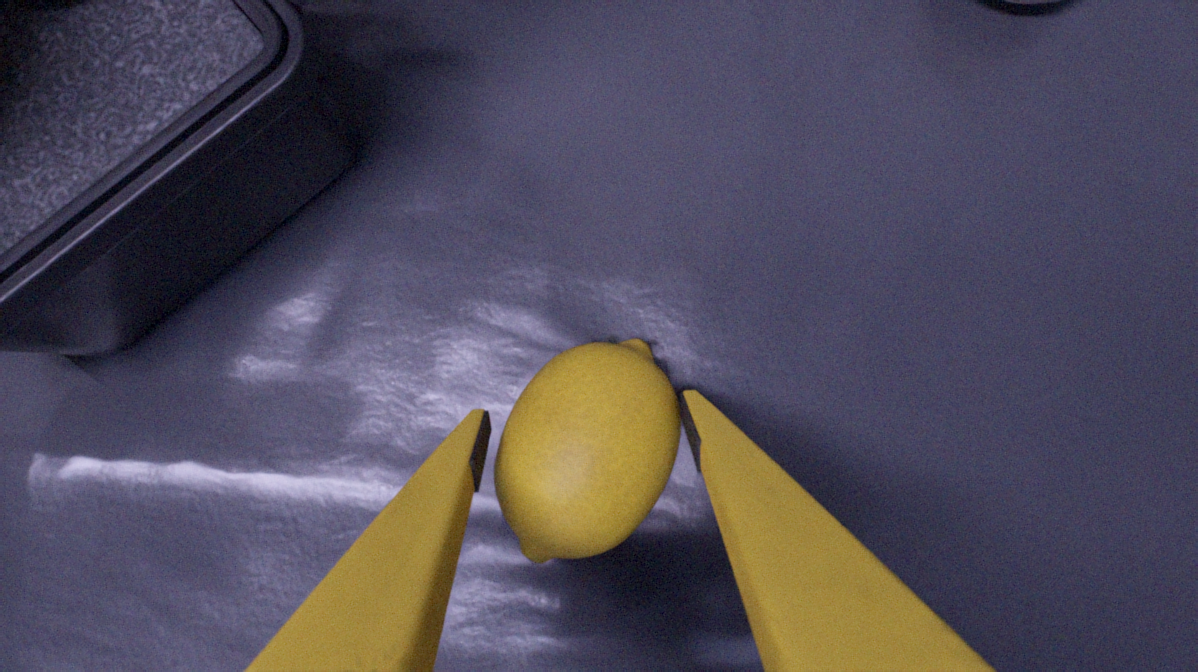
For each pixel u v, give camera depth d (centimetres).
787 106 23.6
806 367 22.0
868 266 22.6
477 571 21.0
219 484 21.0
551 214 23.0
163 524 20.9
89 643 20.8
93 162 16.0
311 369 22.2
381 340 22.3
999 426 21.6
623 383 17.2
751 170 23.2
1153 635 20.5
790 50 23.9
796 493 13.3
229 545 21.1
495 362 22.2
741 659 20.6
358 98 23.8
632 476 16.6
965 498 21.3
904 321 22.2
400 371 22.1
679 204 23.0
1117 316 22.2
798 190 23.0
